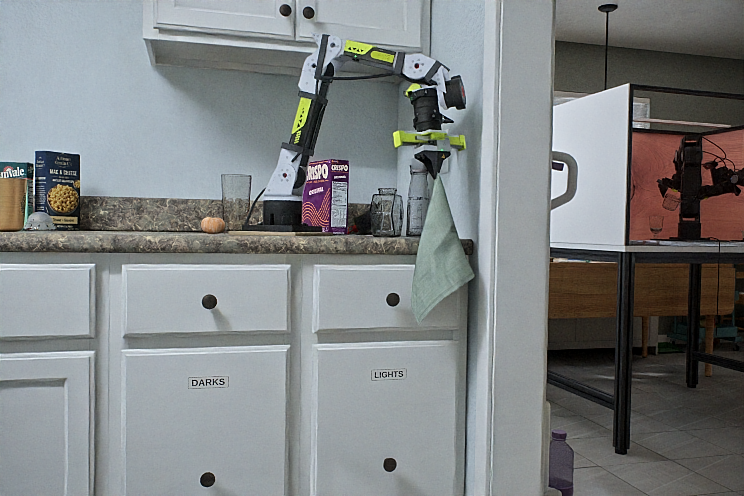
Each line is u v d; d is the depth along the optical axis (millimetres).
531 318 1477
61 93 1893
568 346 4886
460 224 1648
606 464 2682
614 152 2819
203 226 1663
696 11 4499
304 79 1553
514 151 1452
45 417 1337
